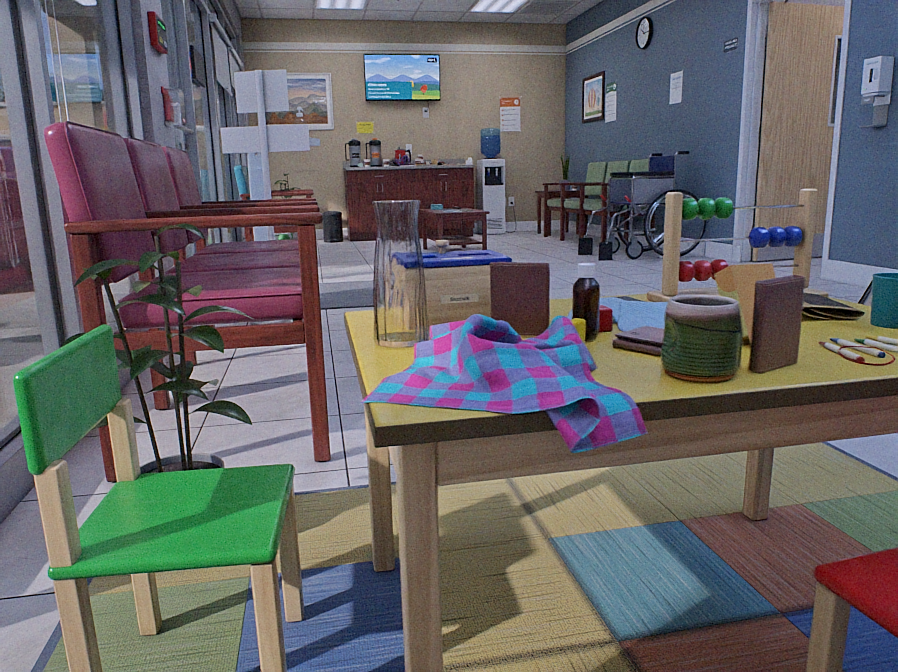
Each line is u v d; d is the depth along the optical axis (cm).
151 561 82.6
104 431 166.9
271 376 262.2
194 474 106.6
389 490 124.8
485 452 70.8
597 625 111.2
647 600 117.4
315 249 167.7
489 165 870.1
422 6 779.1
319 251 733.5
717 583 121.6
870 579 74.4
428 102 873.4
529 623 112.2
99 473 176.5
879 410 79.9
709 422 75.5
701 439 75.7
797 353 81.9
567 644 106.8
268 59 825.0
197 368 276.3
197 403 231.8
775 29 519.8
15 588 125.8
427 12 807.6
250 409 224.3
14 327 368.1
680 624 110.8
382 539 126.6
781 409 77.0
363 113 860.5
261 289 175.0
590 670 101.0
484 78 880.8
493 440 70.7
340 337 325.1
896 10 391.5
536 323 99.5
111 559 82.6
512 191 920.2
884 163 408.4
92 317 160.7
